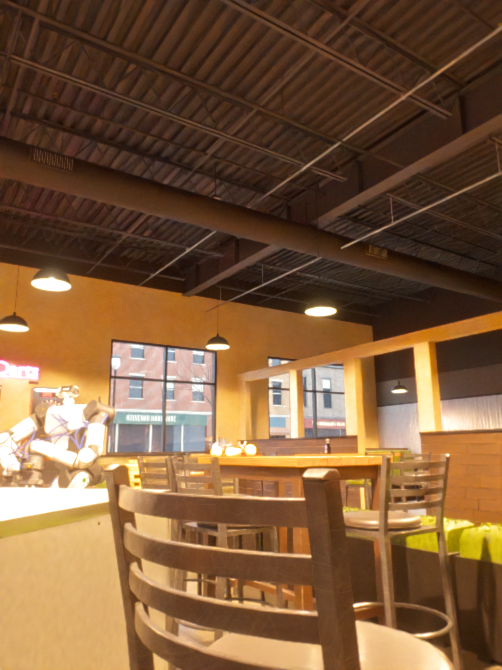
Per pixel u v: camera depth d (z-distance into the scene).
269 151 5.901
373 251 8.017
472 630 2.763
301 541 2.624
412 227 9.099
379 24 4.762
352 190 6.941
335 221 8.897
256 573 0.586
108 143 6.509
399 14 4.693
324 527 0.545
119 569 0.853
